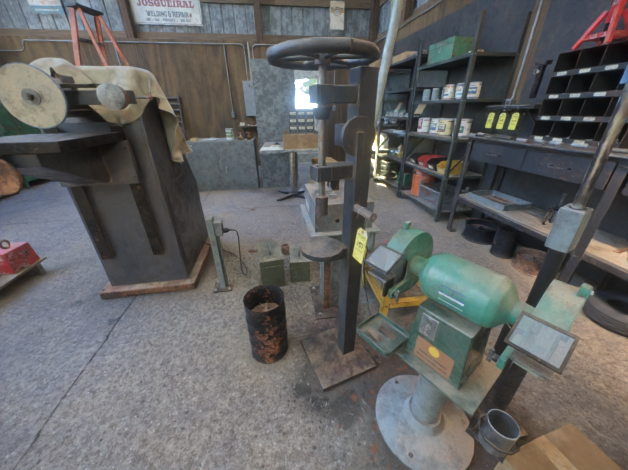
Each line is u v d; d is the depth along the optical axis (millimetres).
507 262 2099
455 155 3088
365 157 871
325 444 975
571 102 1733
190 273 1919
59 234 2712
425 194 3252
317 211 914
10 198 3905
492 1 2430
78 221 3032
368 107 801
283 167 4119
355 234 996
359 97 777
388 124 4131
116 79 1327
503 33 2347
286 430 1020
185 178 1960
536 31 2067
